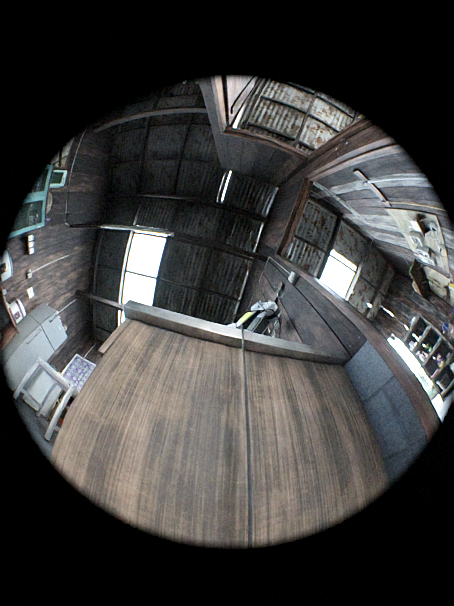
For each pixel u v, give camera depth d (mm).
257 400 238
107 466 67
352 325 406
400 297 1893
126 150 1134
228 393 236
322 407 246
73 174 638
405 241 871
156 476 88
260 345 342
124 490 50
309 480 108
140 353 241
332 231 1872
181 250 2414
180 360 264
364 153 247
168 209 2162
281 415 219
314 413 230
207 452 140
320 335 566
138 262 2386
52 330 1049
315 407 244
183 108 503
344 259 2067
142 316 303
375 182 507
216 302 2732
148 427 142
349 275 2199
